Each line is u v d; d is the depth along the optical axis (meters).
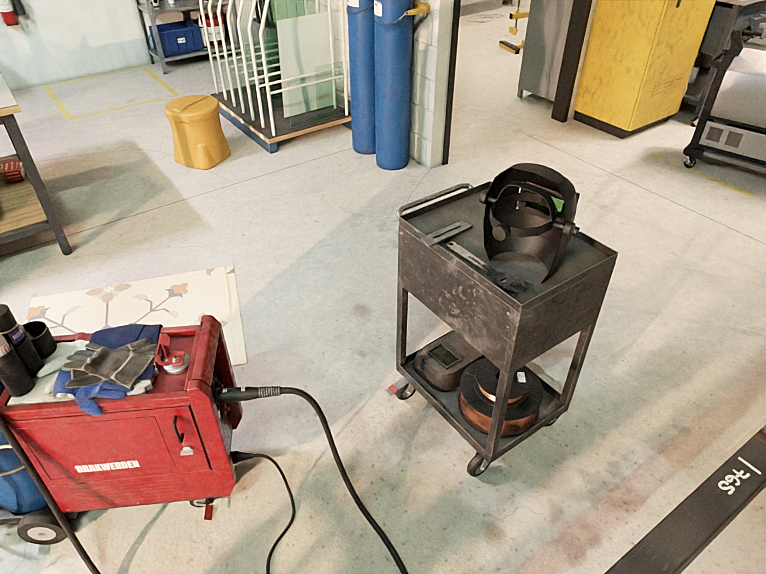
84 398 1.527
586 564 1.795
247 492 2.000
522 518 1.916
